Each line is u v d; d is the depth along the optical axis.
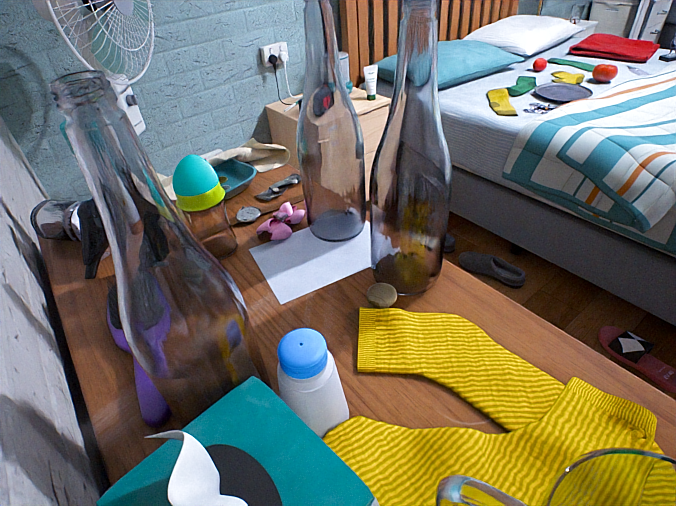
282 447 0.232
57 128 1.374
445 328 0.435
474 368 0.391
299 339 0.310
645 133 1.207
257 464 0.225
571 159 1.224
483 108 1.574
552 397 0.361
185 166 0.491
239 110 1.758
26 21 1.197
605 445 0.321
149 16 1.084
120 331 0.456
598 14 3.056
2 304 0.369
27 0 1.175
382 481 0.322
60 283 0.555
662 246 1.146
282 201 0.668
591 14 3.097
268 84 1.785
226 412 0.252
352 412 0.375
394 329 0.435
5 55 1.202
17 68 1.234
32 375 0.348
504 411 0.357
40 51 1.251
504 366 0.388
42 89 1.298
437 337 0.427
